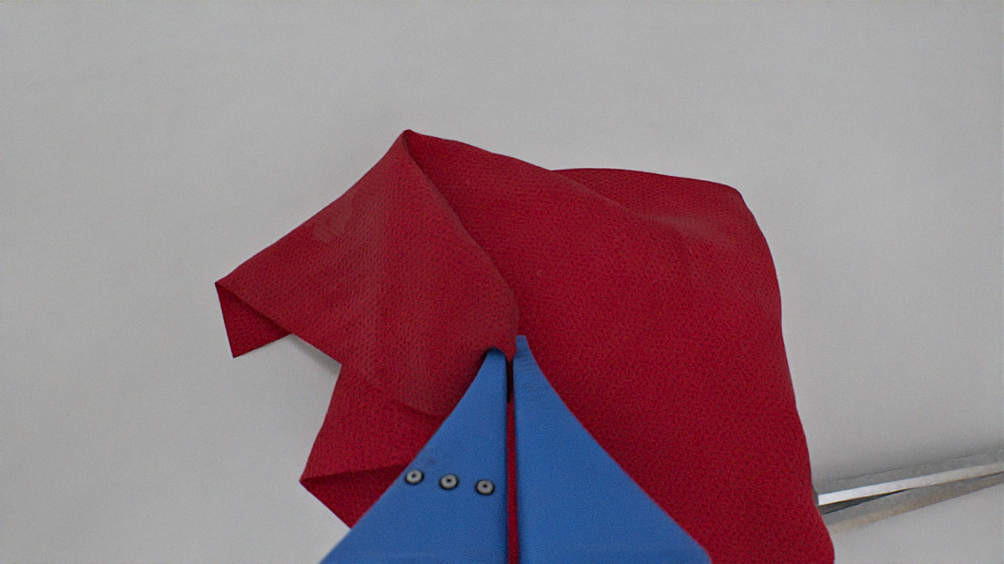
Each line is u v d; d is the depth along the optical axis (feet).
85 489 0.570
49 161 0.755
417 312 0.515
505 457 0.345
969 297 0.649
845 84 0.795
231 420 0.599
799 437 0.526
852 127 0.760
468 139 0.761
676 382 0.560
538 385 0.415
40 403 0.610
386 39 0.847
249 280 0.627
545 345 0.541
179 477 0.574
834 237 0.686
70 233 0.705
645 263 0.573
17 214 0.718
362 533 0.280
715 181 0.725
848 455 0.574
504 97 0.793
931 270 0.665
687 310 0.573
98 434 0.594
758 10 0.863
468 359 0.466
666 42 0.836
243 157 0.753
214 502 0.563
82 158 0.757
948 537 0.539
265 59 0.833
